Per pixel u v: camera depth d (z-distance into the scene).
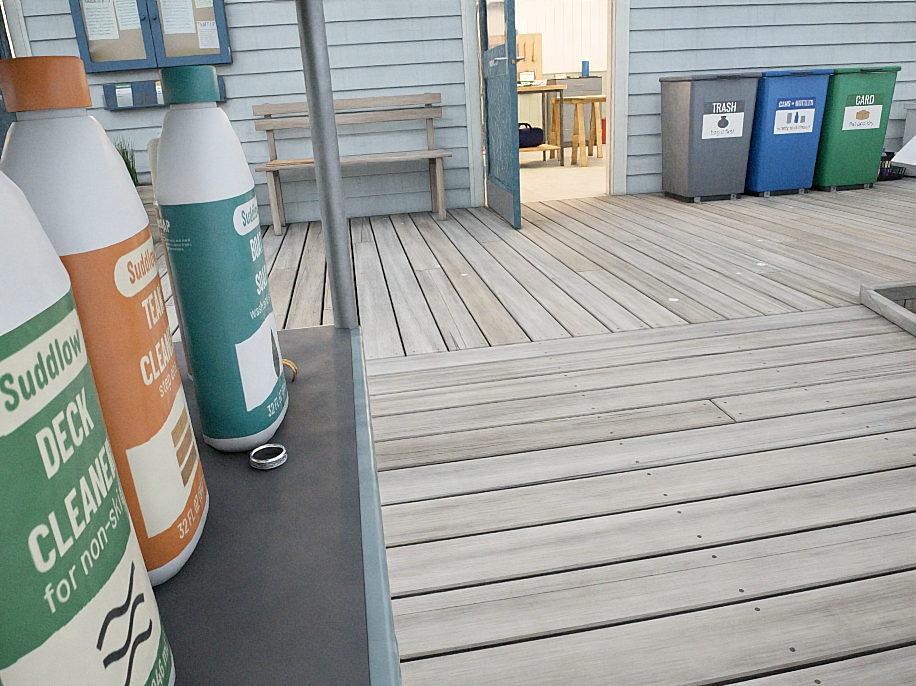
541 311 2.633
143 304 0.312
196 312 0.423
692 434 1.647
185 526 0.341
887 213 4.061
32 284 0.190
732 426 1.672
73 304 0.218
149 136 4.652
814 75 4.583
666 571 1.190
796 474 1.452
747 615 1.077
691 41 5.018
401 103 4.705
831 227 3.773
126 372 0.299
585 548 1.264
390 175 5.005
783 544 1.237
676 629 1.059
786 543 1.239
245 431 0.451
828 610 1.073
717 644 1.025
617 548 1.258
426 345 2.352
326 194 0.656
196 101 0.409
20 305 0.182
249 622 0.307
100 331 0.286
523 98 9.946
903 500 1.336
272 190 4.433
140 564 0.248
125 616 0.227
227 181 0.411
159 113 4.614
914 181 5.200
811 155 4.793
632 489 1.440
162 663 0.255
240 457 0.455
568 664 1.008
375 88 4.790
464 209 5.090
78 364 0.214
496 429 1.736
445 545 1.299
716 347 2.172
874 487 1.386
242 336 0.436
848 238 3.497
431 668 1.017
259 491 0.413
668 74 5.079
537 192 5.703
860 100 4.699
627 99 5.076
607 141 5.283
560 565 1.223
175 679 0.278
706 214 4.341
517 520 1.362
